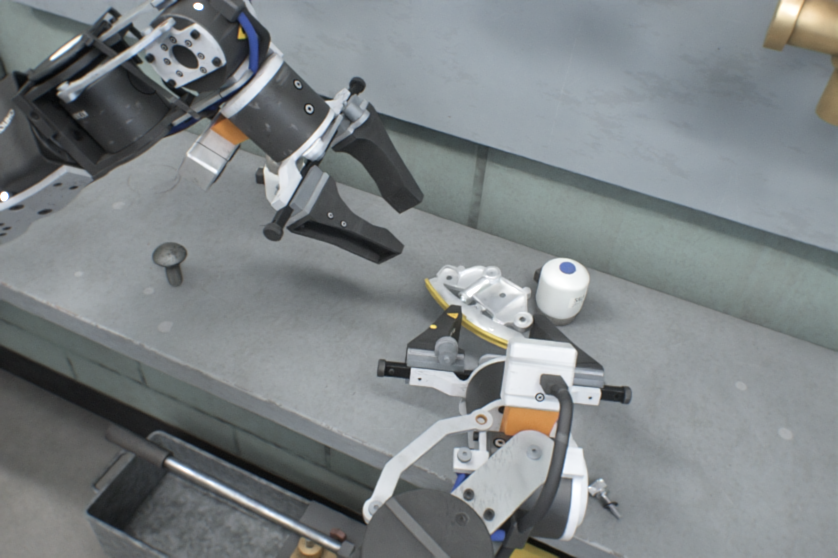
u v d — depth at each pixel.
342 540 1.224
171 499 1.443
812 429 0.637
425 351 0.521
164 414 1.443
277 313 0.695
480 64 0.661
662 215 0.700
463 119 0.704
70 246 0.743
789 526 0.567
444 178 0.784
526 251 0.785
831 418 0.648
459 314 0.579
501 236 0.800
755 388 0.667
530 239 0.786
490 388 0.467
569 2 0.593
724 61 0.570
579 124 0.656
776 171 0.606
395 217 0.813
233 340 0.667
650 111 0.620
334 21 0.698
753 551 0.550
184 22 0.454
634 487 0.583
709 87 0.587
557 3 0.598
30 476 1.463
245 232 0.777
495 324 0.593
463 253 0.776
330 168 0.846
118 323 0.672
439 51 0.670
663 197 0.665
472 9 0.632
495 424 0.452
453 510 0.363
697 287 0.733
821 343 0.712
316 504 1.296
